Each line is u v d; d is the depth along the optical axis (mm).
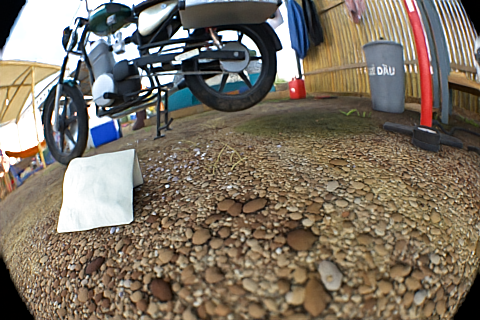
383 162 187
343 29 1228
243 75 944
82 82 4432
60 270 62
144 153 510
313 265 90
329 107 843
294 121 572
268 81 957
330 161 231
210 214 167
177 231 145
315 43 1591
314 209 145
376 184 149
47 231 109
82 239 120
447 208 61
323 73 1813
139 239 134
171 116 2273
